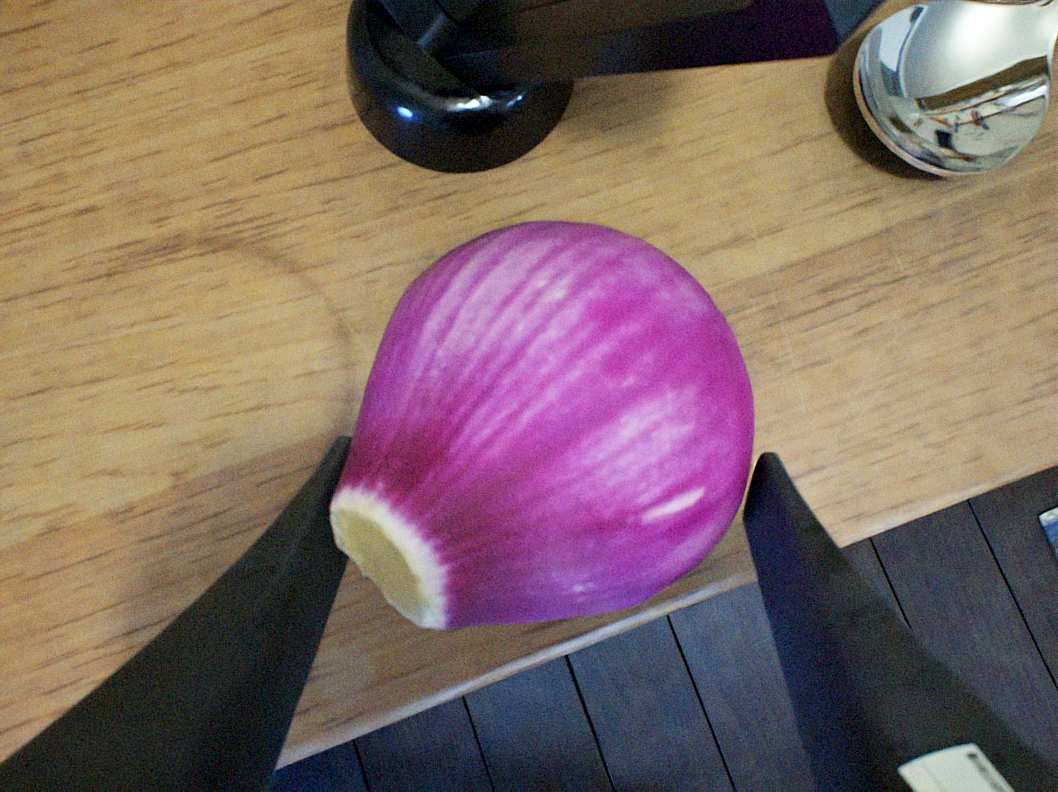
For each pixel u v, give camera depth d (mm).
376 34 147
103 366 154
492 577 96
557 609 103
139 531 149
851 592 88
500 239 110
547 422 92
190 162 162
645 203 161
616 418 93
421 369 100
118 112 164
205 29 167
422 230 160
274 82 165
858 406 154
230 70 165
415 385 99
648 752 892
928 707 74
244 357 155
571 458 92
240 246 159
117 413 153
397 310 116
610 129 164
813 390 154
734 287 158
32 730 143
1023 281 158
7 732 143
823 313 157
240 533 149
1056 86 166
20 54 166
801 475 151
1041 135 164
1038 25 157
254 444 152
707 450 99
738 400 105
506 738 893
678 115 164
